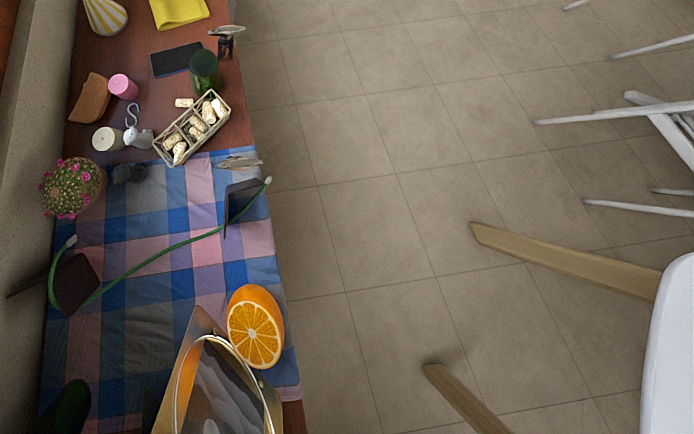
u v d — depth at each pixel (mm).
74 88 622
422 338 1036
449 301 1079
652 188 1217
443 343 1028
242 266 471
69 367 423
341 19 1650
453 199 1229
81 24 696
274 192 1261
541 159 1289
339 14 1666
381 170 1288
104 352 429
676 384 478
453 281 1105
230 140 563
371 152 1323
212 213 507
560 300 1071
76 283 421
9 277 396
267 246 480
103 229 501
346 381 993
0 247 387
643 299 706
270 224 501
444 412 953
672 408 466
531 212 1199
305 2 1711
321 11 1679
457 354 1014
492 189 1241
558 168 1271
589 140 1319
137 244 489
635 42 1531
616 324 1037
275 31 1628
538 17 1617
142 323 443
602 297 1071
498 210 1206
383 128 1370
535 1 1666
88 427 396
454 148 1321
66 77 628
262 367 372
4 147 427
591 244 1145
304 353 1027
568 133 1335
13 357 385
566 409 948
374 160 1308
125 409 402
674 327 509
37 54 531
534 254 943
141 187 529
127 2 722
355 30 1615
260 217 500
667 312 518
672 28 1562
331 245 1169
